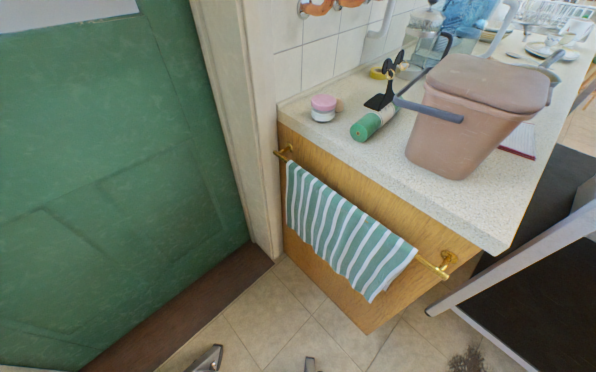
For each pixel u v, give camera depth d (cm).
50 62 44.3
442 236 47.4
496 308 94.6
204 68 65.1
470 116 38.5
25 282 63.6
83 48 46.4
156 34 53.3
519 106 33.5
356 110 66.2
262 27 49.4
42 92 45.7
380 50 89.1
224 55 57.1
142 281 94.3
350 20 68.5
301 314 112.6
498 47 104.0
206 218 101.4
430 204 45.4
